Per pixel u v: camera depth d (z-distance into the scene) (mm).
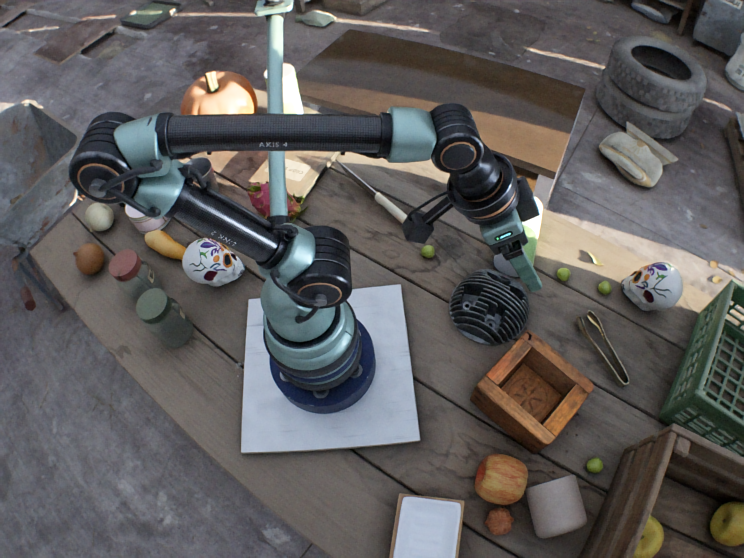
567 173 2057
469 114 369
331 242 501
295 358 598
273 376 712
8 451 1426
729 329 724
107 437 1471
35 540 1225
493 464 598
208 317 848
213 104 1043
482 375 747
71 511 1303
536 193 1583
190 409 743
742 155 1934
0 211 1718
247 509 1323
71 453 1433
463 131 347
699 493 574
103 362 1652
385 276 874
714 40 2657
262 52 2904
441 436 694
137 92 2794
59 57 3405
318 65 1934
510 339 776
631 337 758
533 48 2734
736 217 1843
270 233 462
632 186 1989
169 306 752
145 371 789
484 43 2783
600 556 487
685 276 1686
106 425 1499
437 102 1713
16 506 1296
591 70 2571
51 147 1781
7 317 1807
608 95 2203
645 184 1935
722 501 559
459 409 717
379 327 800
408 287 856
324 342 584
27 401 1553
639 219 1873
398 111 350
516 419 621
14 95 3150
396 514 598
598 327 770
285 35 3024
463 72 1830
